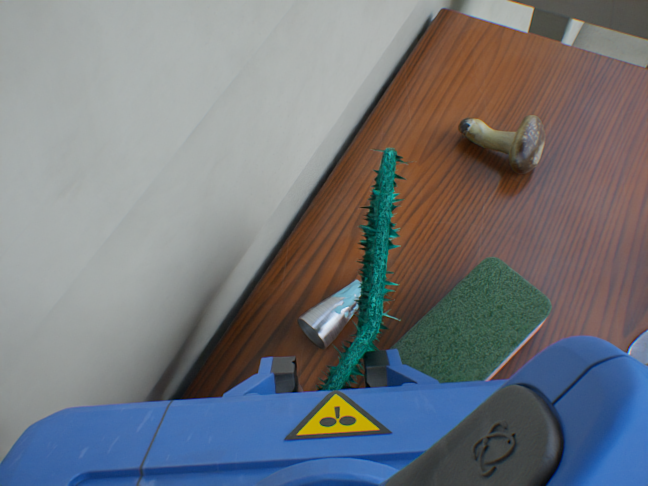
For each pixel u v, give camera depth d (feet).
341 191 1.350
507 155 1.335
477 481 0.246
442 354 1.051
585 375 0.239
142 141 0.773
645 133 1.313
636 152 1.295
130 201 0.797
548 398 0.249
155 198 0.881
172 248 0.964
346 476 0.432
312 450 0.536
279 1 0.908
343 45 1.192
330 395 0.625
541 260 1.211
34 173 0.650
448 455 0.272
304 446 0.543
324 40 1.121
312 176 1.362
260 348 1.205
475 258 1.232
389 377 0.744
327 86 1.200
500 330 1.057
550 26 1.683
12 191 0.635
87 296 0.837
